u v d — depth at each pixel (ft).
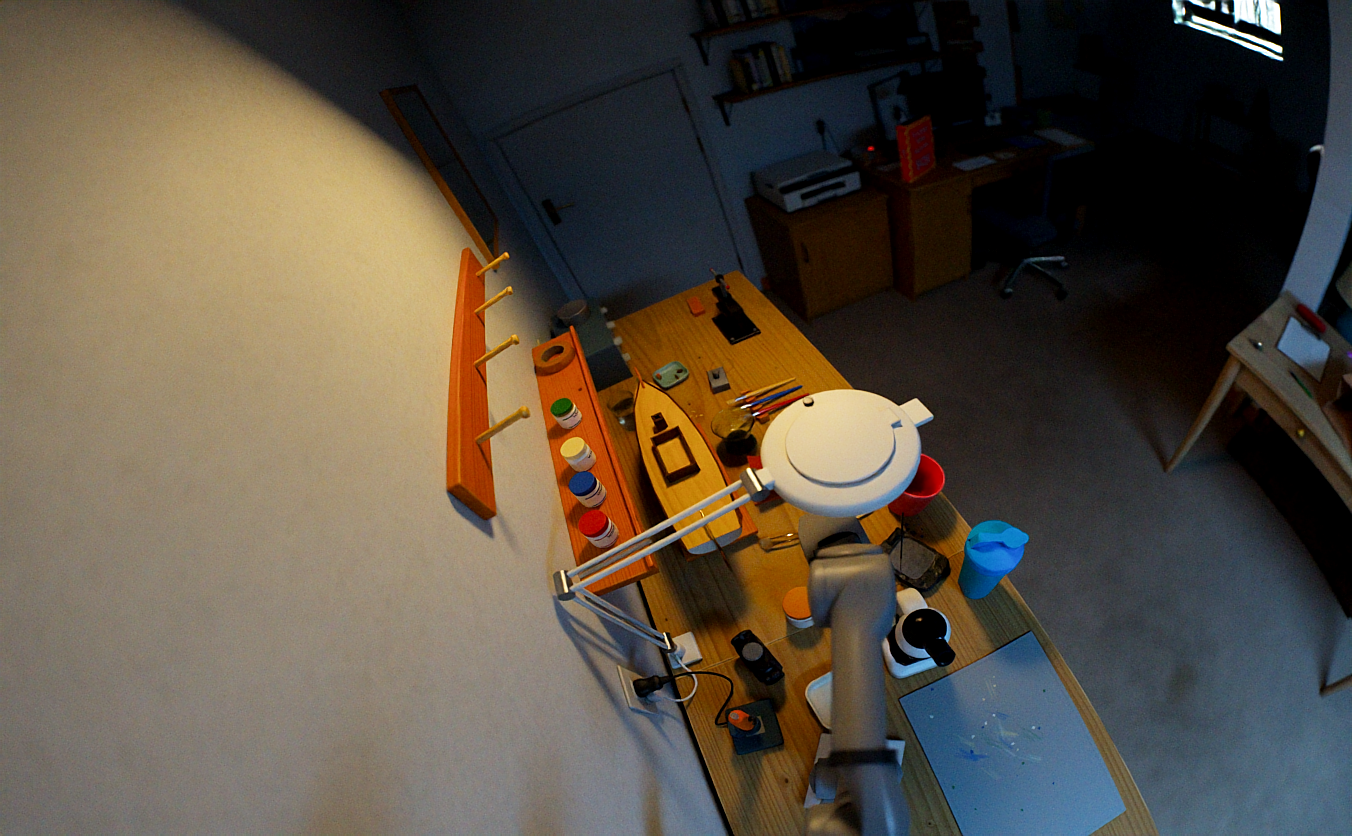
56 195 0.367
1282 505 3.526
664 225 8.377
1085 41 8.464
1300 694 2.210
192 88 0.762
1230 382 3.337
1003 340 7.206
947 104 7.028
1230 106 6.188
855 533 2.085
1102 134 10.558
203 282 0.795
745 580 3.098
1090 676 3.919
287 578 0.777
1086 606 4.415
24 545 0.276
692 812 1.978
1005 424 6.285
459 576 1.409
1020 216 6.991
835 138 7.827
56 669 0.255
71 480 0.388
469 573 1.475
